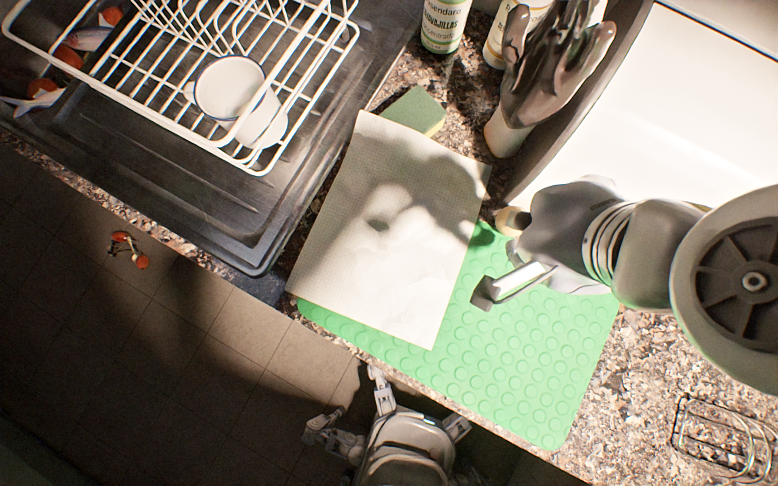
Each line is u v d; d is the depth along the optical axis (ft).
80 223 4.249
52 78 1.973
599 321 1.220
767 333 0.259
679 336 1.226
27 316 4.006
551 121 1.118
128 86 1.409
